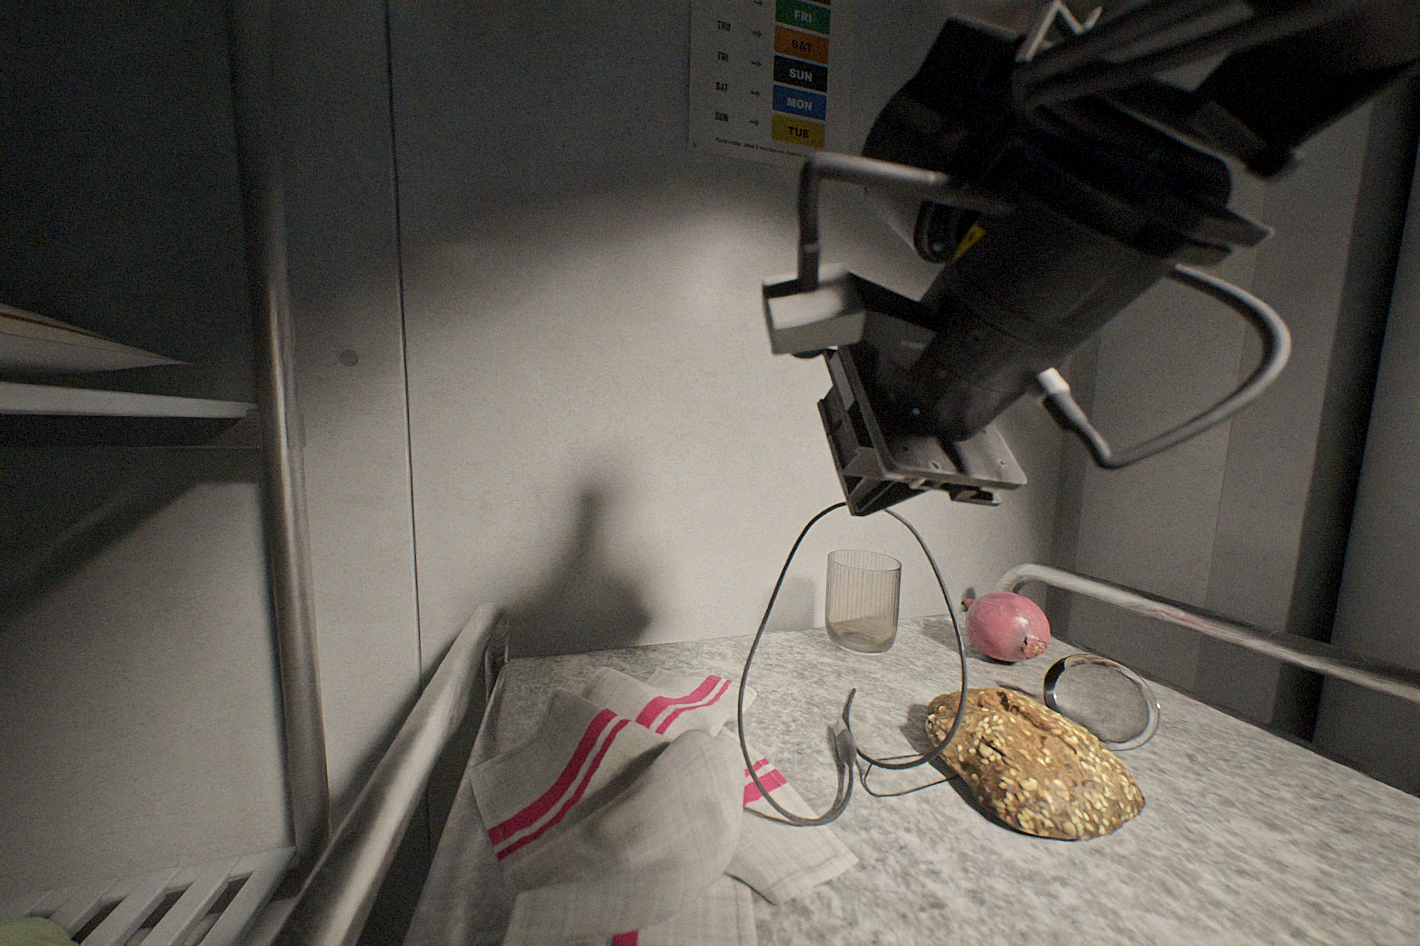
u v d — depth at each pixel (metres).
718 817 0.226
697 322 0.502
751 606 0.557
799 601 0.573
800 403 0.544
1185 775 0.295
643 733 0.269
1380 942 0.198
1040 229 0.136
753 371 0.525
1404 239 0.418
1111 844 0.244
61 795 0.406
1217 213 0.117
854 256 0.541
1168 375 0.549
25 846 0.404
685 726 0.280
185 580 0.412
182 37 0.371
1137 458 0.139
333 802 0.463
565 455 0.483
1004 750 0.271
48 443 0.332
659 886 0.195
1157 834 0.251
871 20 0.514
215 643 0.423
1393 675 0.298
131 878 0.388
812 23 0.495
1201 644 0.519
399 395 0.438
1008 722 0.285
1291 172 0.123
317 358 0.418
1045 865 0.231
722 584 0.544
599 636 0.514
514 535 0.479
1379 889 0.222
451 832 0.249
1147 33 0.098
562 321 0.467
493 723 0.341
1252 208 0.479
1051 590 0.676
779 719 0.346
